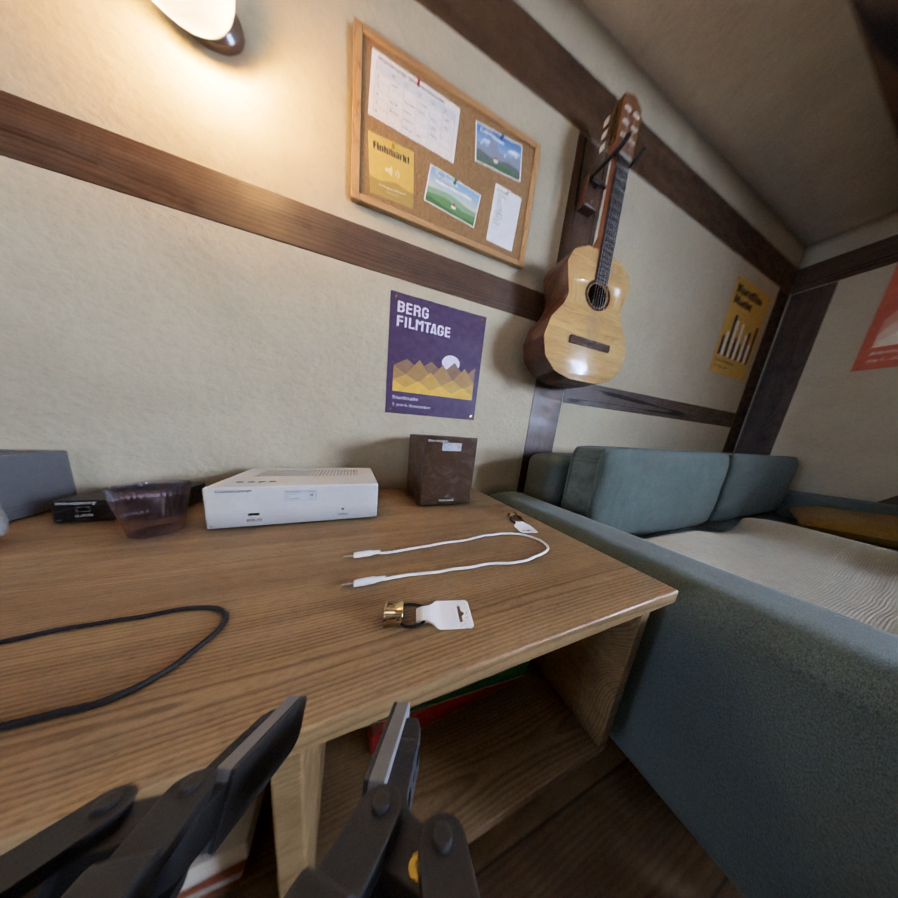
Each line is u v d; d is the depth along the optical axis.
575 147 0.709
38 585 0.240
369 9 0.485
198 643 0.185
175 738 0.132
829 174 0.973
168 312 0.478
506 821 0.395
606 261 0.693
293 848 0.182
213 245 0.480
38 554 0.291
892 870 0.206
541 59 0.621
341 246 0.555
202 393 0.525
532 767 0.343
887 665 0.228
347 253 0.563
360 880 0.051
